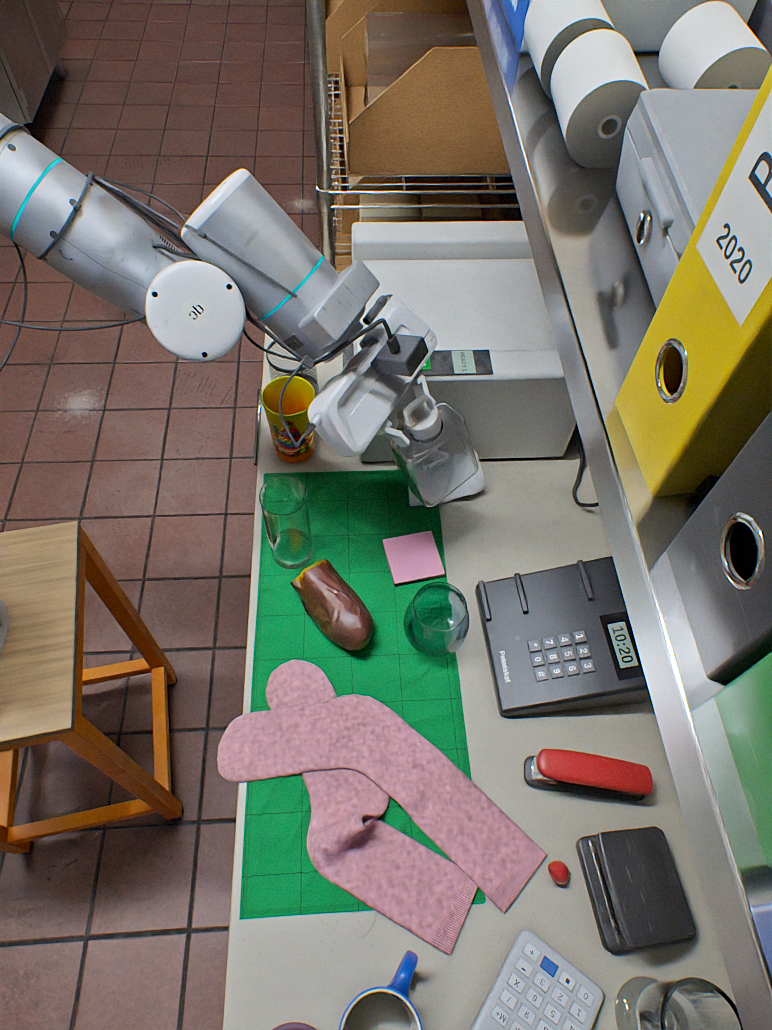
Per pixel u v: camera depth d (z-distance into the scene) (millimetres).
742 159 290
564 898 792
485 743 884
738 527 354
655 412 379
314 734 870
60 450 2039
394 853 805
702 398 332
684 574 352
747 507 295
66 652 969
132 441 2066
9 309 2357
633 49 677
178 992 1339
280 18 3597
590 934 774
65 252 743
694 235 329
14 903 1412
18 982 1342
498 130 1168
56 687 942
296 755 856
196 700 1646
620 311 476
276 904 779
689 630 347
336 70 1400
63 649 972
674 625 348
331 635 917
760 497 286
